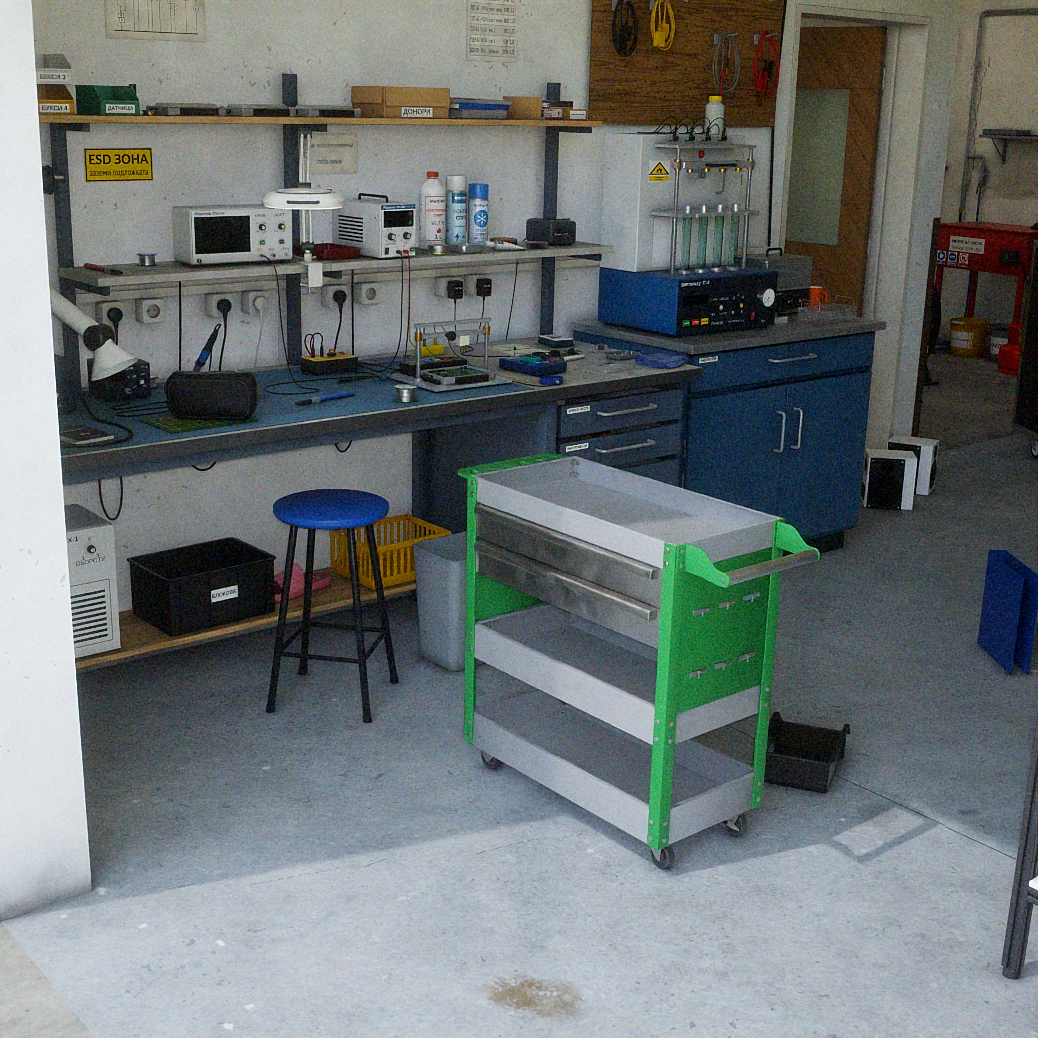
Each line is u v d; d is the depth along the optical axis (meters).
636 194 4.750
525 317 4.943
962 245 9.671
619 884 3.112
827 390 5.151
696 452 4.776
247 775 3.571
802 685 4.210
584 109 4.632
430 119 4.202
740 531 3.043
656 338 4.740
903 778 3.635
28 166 2.588
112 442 3.297
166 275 3.700
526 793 3.513
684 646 3.013
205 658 4.305
